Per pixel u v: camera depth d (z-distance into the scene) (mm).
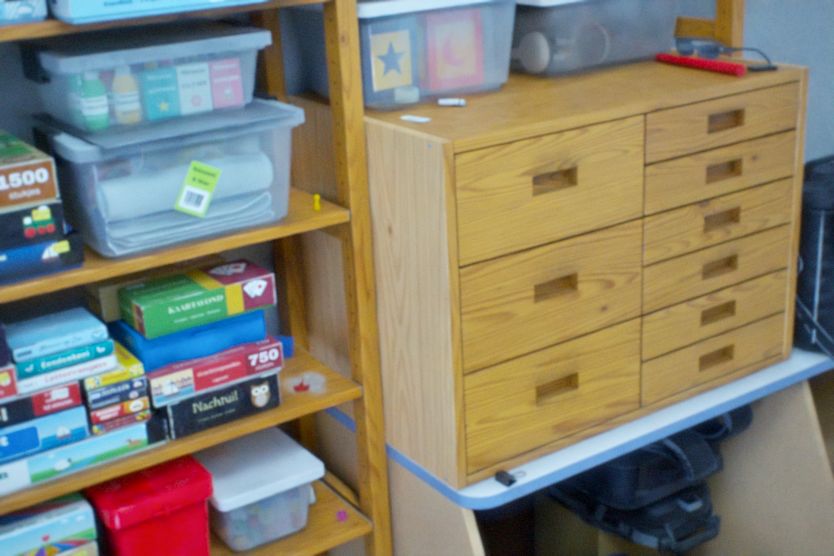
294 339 2154
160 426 1770
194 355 1806
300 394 1929
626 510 2368
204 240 1728
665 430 2024
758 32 2590
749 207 2066
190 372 1777
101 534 1847
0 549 1682
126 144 1567
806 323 2241
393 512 2046
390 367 1938
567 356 1907
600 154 1831
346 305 1932
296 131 2028
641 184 1899
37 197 1562
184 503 1783
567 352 1904
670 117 1896
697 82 1974
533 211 1783
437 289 1754
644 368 2021
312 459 1993
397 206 1797
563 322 1881
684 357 2073
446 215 1690
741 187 2040
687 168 1950
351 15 1750
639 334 1991
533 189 1798
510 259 1782
